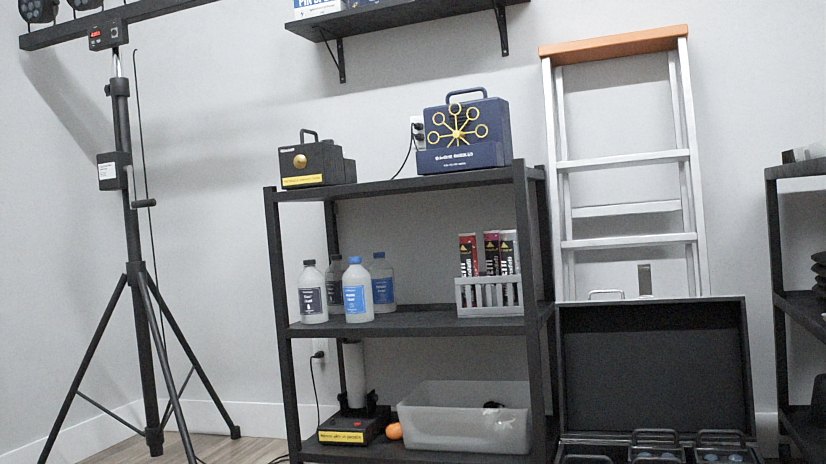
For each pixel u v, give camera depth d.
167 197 2.570
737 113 1.836
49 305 2.277
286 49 2.341
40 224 2.266
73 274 2.390
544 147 2.038
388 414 2.107
